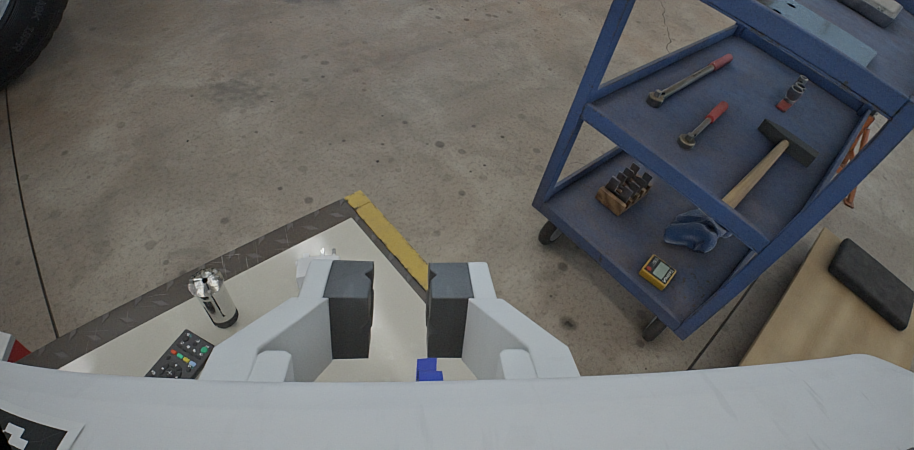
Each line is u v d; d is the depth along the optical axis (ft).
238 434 0.173
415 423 0.191
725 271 3.880
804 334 3.866
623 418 0.205
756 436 0.200
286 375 0.238
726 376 0.238
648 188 4.234
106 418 0.167
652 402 0.215
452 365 1.793
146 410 0.175
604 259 3.610
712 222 3.934
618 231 3.957
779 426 0.206
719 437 0.199
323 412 0.189
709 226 4.001
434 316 0.327
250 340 0.255
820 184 3.068
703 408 0.214
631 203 4.162
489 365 0.317
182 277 1.812
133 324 1.642
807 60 1.982
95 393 0.177
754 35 4.598
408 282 2.001
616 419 0.204
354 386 0.208
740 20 2.136
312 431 0.180
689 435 0.199
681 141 3.114
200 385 0.195
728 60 4.100
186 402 0.183
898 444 0.196
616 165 4.541
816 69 1.971
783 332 3.841
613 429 0.199
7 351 1.884
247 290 1.833
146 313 1.682
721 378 0.236
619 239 3.898
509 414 0.201
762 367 0.249
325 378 1.669
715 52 4.304
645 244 3.915
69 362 1.490
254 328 0.266
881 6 3.092
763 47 4.585
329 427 0.183
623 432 0.198
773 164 3.235
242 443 0.170
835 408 0.218
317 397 0.198
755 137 3.426
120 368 1.526
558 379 0.228
